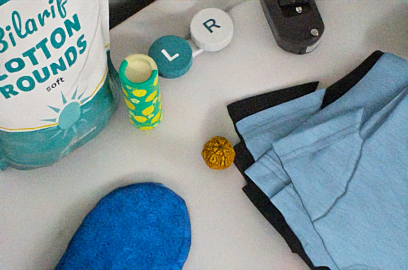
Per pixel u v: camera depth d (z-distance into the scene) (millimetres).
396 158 470
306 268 466
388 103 487
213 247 472
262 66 527
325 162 469
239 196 486
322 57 530
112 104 486
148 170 494
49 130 440
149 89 453
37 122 427
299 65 528
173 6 549
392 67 499
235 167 495
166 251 463
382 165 468
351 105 493
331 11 547
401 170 466
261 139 491
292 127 493
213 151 479
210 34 521
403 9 547
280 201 464
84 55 416
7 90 395
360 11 547
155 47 517
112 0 562
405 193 460
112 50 533
